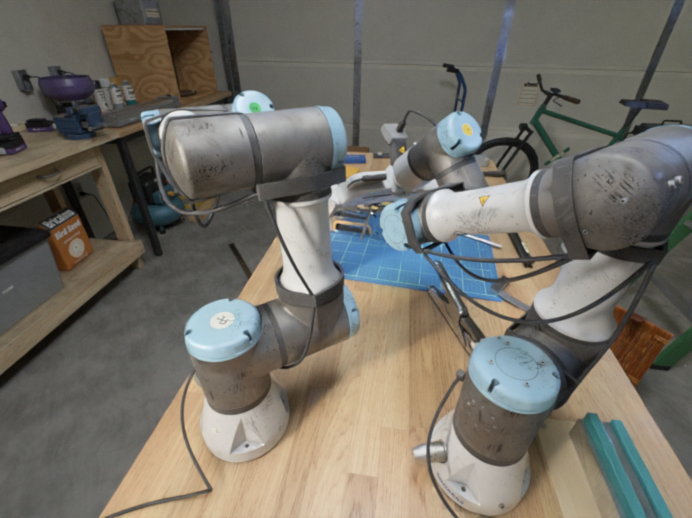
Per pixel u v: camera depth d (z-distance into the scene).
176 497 0.441
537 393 0.341
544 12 2.798
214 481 0.462
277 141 0.340
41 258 1.688
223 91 3.216
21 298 1.619
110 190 2.042
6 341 1.520
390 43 3.072
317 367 0.619
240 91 3.479
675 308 2.072
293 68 3.297
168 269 2.355
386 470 0.476
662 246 0.348
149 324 1.921
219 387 0.420
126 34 2.464
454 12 2.886
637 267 0.349
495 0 2.804
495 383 0.358
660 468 0.480
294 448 0.499
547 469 0.472
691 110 3.004
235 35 3.218
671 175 0.243
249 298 0.774
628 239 0.251
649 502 0.401
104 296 2.114
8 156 1.526
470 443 0.406
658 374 1.672
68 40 2.274
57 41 2.203
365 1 2.935
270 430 0.483
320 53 3.195
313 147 0.359
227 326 0.412
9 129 1.557
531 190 0.300
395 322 0.715
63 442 1.372
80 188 2.408
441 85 3.189
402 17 2.957
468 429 0.402
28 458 1.319
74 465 1.300
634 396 0.575
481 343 0.395
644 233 0.244
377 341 0.671
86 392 1.560
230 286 2.208
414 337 0.681
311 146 0.358
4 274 1.527
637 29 2.767
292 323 0.444
